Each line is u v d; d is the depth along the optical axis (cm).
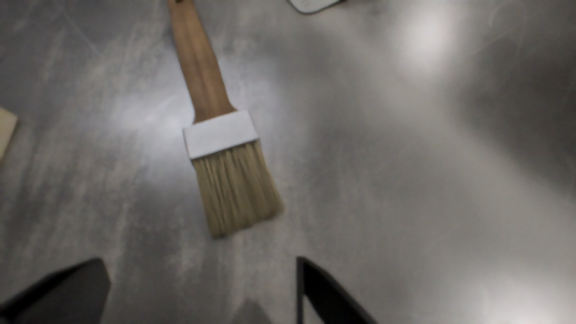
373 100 23.7
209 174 19.9
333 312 12.7
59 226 19.9
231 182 19.5
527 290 17.1
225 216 18.5
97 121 23.8
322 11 28.8
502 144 21.4
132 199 20.6
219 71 24.2
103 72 26.3
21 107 24.8
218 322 16.9
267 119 23.3
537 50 25.4
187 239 19.2
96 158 22.3
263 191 19.5
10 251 19.3
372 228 19.0
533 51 25.4
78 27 29.2
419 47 26.1
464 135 21.9
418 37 26.7
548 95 23.2
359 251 18.4
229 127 21.3
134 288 18.0
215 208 18.8
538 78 24.0
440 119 22.6
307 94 24.2
